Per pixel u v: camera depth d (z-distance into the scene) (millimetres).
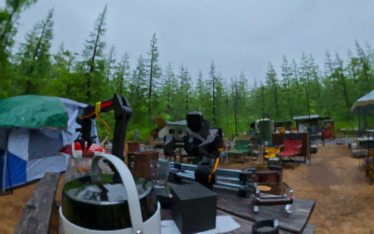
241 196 567
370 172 1634
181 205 336
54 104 2877
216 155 406
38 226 520
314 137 13439
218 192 647
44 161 2442
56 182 1304
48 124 2531
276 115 24749
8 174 1278
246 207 477
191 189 413
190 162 3774
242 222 383
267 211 428
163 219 410
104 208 162
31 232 438
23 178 1719
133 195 183
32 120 2100
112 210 166
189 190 405
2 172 1280
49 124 2567
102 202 165
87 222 150
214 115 27571
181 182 804
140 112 20805
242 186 575
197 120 472
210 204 359
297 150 4116
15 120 1658
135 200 181
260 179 2193
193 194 375
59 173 1639
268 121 5353
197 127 478
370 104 4425
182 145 447
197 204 348
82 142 802
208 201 358
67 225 149
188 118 478
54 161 2775
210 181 591
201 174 574
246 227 354
